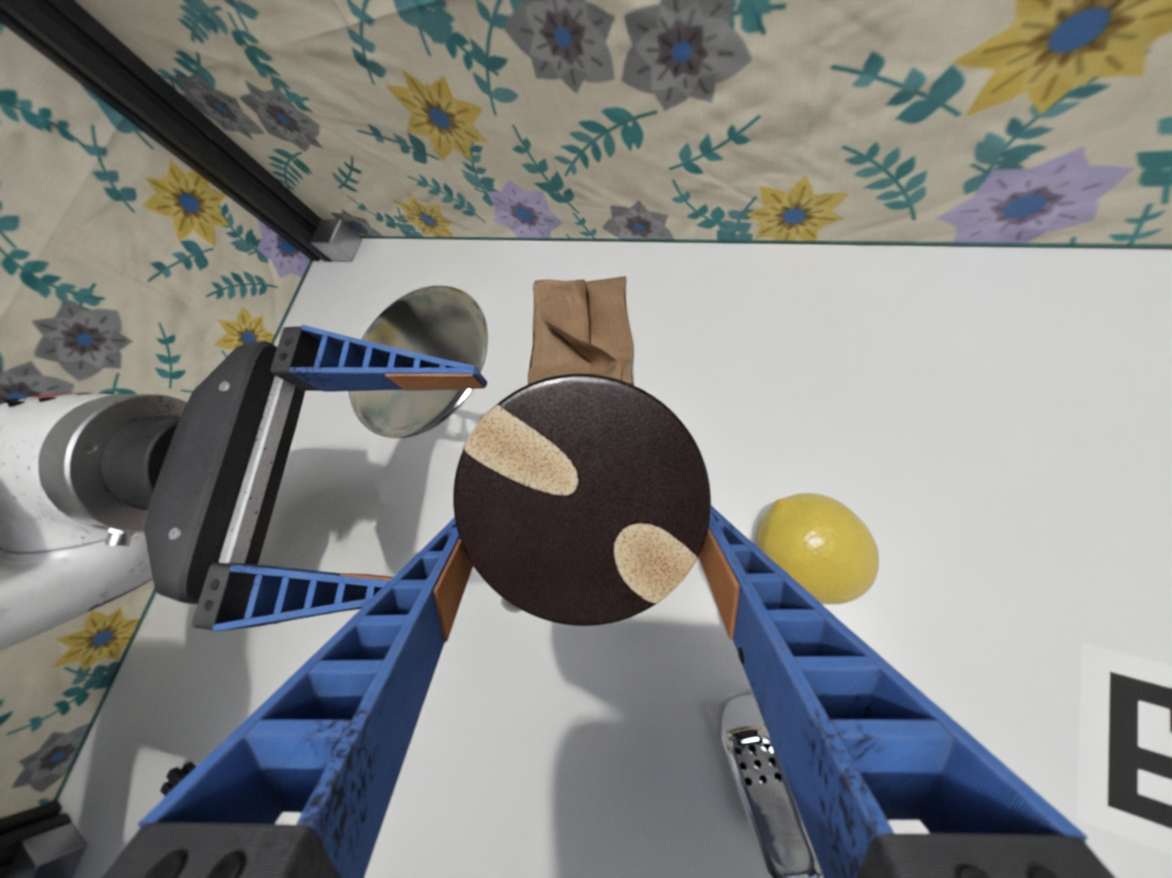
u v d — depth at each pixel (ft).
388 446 1.470
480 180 1.307
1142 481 0.797
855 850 0.215
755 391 1.091
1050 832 0.201
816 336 1.077
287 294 1.878
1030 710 0.764
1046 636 0.784
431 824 1.067
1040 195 0.860
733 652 0.947
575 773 0.988
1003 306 0.954
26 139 1.187
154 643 1.597
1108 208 0.845
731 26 0.753
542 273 1.449
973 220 0.952
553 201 1.296
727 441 1.080
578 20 0.817
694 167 1.040
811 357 1.067
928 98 0.765
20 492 0.707
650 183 1.124
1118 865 0.682
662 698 0.969
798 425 1.033
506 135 1.120
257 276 1.760
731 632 0.392
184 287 1.559
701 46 0.796
